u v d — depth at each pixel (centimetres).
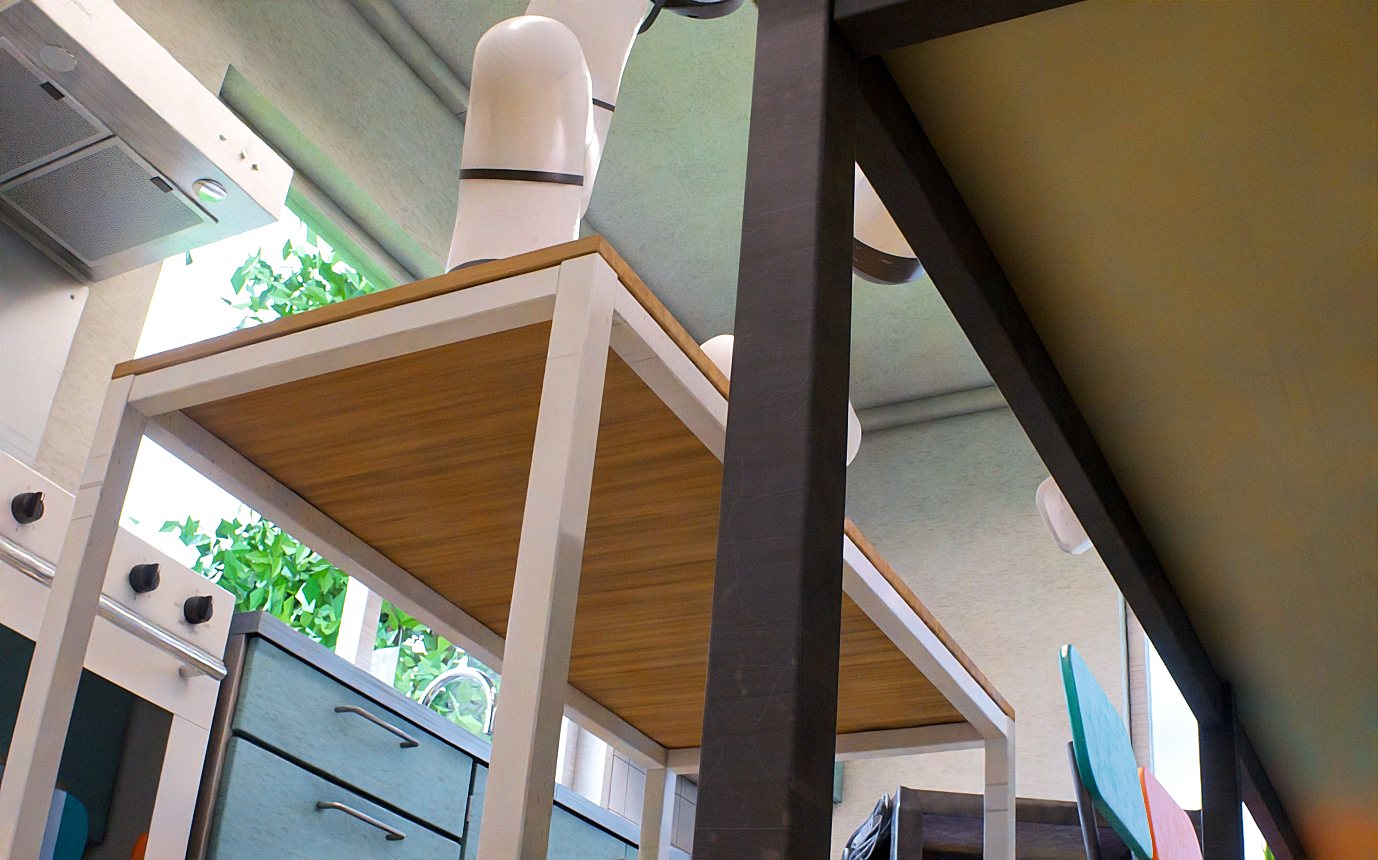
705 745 58.2
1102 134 89.0
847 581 137.9
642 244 448.4
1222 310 103.2
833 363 66.7
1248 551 134.5
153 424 122.4
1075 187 93.5
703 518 135.3
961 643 465.9
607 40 147.2
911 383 502.5
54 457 259.7
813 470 62.5
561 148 135.8
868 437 518.2
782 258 68.2
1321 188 91.0
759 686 58.4
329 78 349.0
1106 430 118.3
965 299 96.3
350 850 219.6
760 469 63.3
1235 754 157.8
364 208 360.3
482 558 146.3
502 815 84.3
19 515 177.6
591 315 100.1
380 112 365.4
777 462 63.0
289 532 138.3
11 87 225.8
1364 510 126.2
